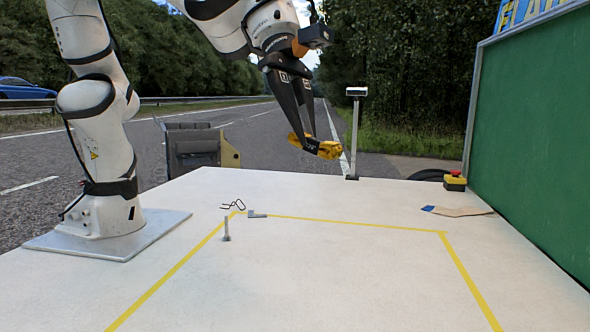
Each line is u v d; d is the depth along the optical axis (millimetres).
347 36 20010
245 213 991
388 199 1151
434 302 577
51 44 26928
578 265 659
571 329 515
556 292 613
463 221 958
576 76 698
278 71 480
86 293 586
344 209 1042
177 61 46198
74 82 687
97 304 556
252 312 542
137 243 760
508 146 1002
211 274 654
